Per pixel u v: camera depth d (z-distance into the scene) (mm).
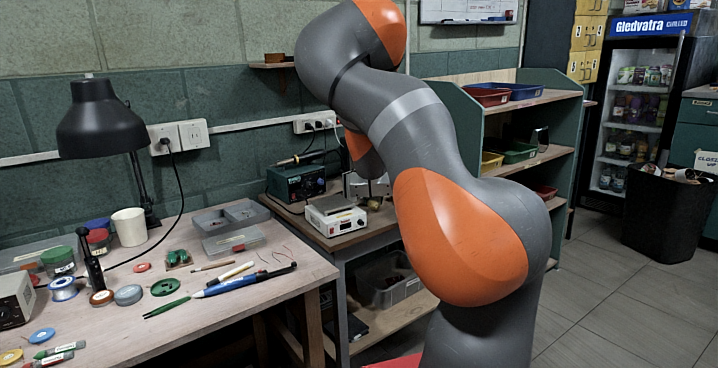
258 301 809
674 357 1578
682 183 2029
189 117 1225
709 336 1678
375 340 1317
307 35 675
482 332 588
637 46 2425
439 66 1809
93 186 1118
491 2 1894
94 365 660
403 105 595
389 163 609
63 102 1031
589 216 2835
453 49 1838
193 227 1163
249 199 1362
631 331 1725
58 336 732
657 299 1924
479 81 1981
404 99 598
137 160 1096
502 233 491
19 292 755
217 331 1469
